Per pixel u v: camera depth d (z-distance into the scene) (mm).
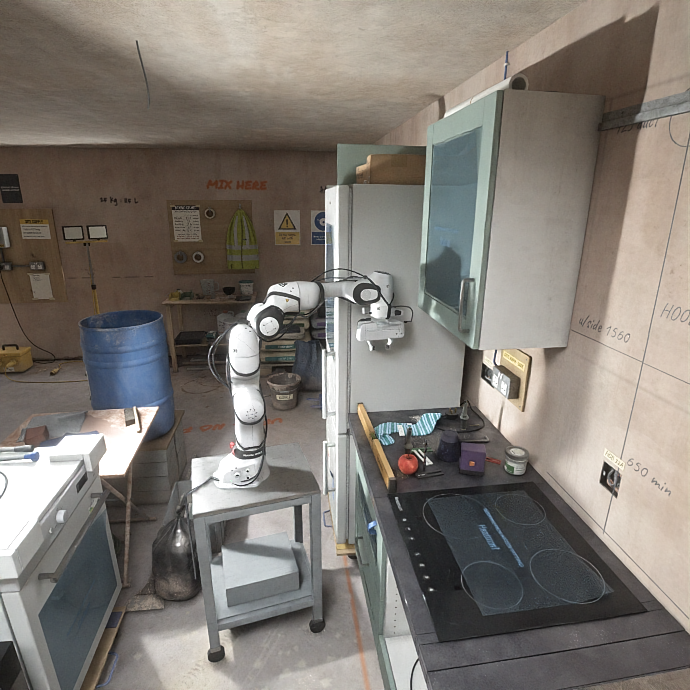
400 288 1914
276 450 1998
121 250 5035
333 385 2146
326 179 5117
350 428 1960
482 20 1395
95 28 1470
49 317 5142
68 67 1895
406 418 1984
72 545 1406
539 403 1572
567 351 1403
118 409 2493
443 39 1567
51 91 2303
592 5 1216
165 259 5133
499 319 1337
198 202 4982
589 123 1197
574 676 885
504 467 1617
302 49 1690
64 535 1454
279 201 5118
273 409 4106
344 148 2245
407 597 1073
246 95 2425
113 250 5023
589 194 1258
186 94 2400
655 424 1064
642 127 1068
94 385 2551
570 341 1386
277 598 1870
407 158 1800
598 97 1179
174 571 1998
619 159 1149
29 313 5097
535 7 1291
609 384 1219
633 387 1132
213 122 3245
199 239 5103
